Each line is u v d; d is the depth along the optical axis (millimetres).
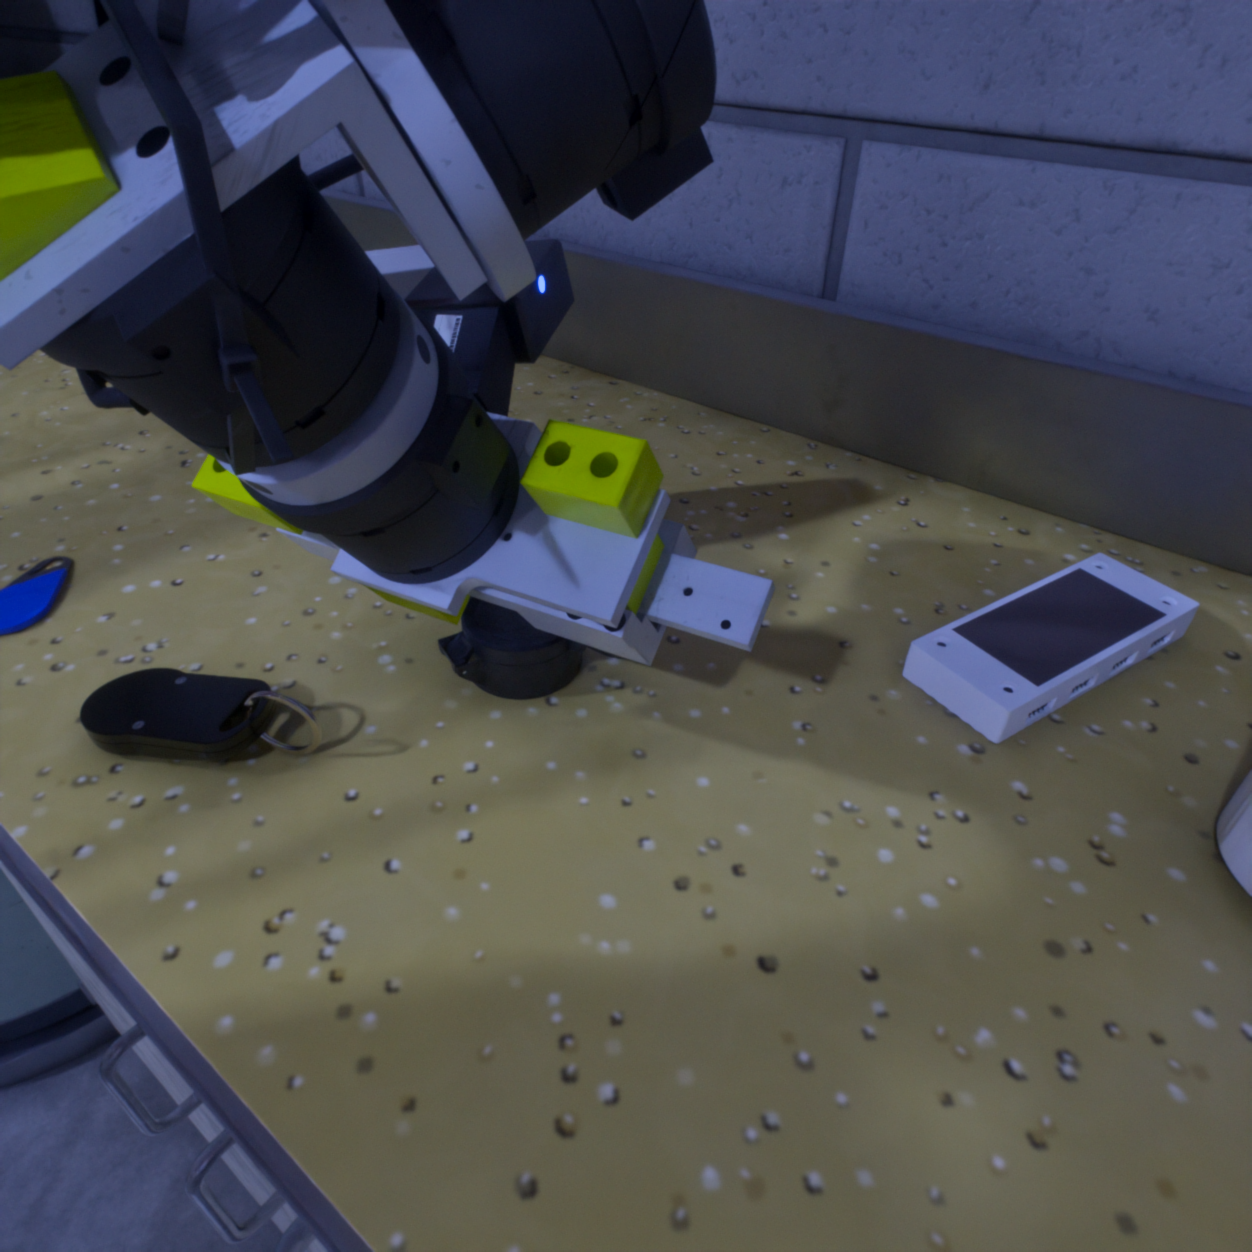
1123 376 383
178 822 274
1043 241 395
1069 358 399
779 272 484
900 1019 225
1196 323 374
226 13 144
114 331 141
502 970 235
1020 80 371
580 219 551
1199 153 347
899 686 329
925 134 408
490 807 280
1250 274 354
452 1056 217
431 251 161
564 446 227
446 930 245
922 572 391
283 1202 502
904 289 445
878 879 259
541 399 541
